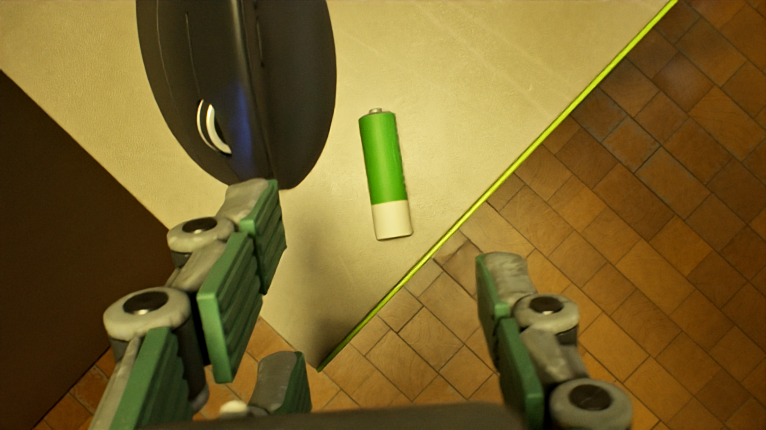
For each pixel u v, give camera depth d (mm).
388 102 276
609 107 976
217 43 220
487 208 985
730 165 969
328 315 278
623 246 977
